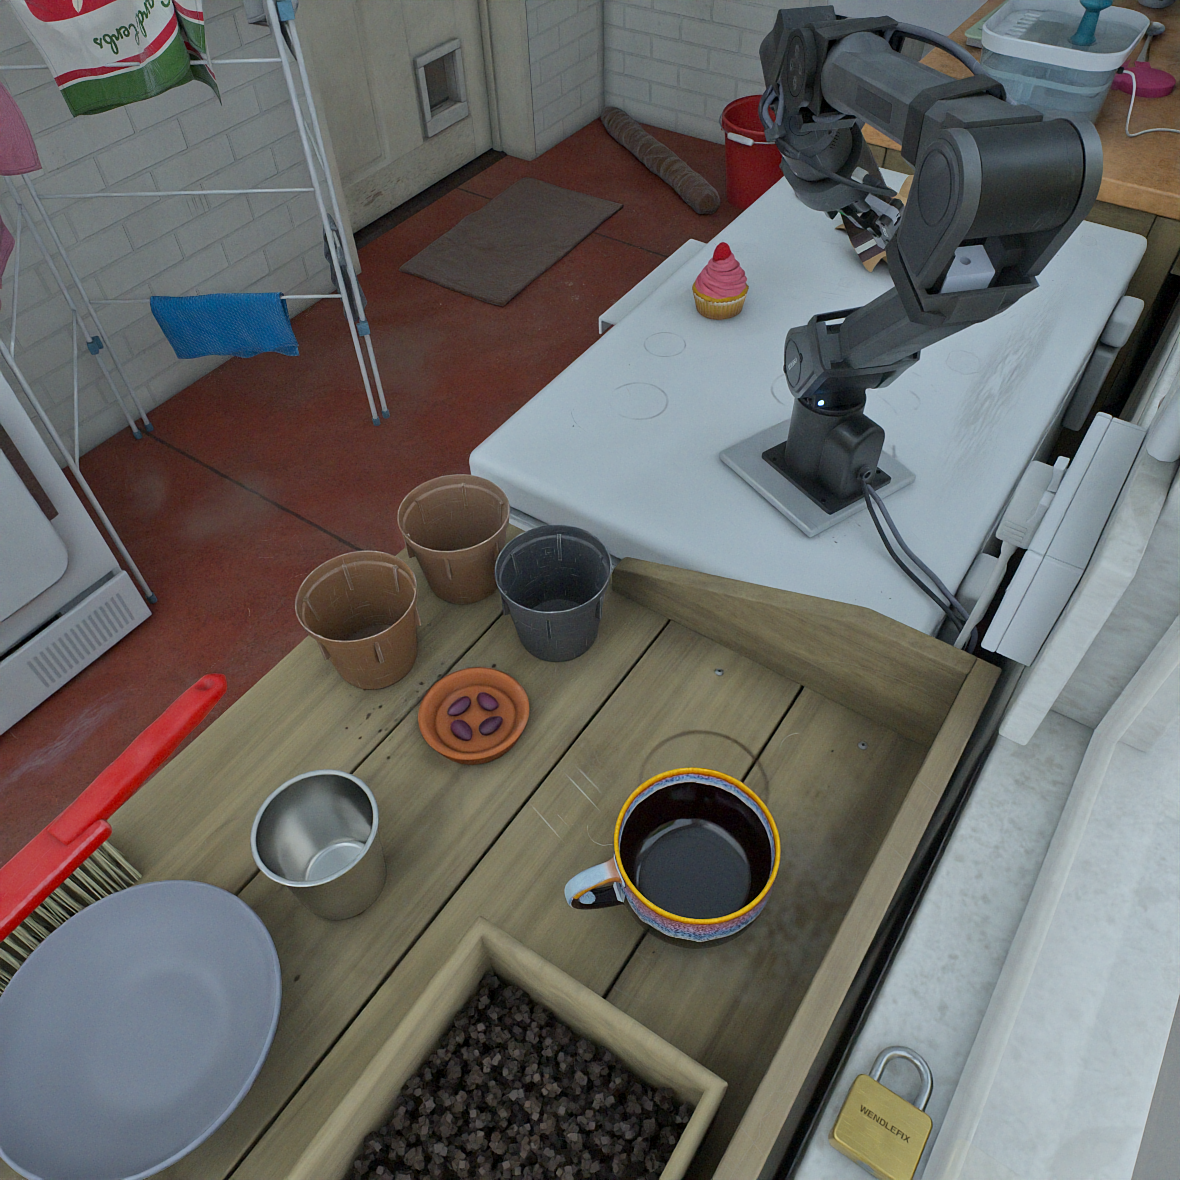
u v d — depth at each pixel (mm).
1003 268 602
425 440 2268
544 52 3046
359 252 2853
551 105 3190
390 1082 507
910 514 880
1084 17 1271
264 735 723
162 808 684
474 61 3018
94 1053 566
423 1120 506
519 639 780
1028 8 1378
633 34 3204
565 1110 511
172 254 2233
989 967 516
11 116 1614
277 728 727
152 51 1614
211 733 726
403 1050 504
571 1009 532
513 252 2822
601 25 3235
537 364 2460
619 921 622
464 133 3120
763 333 1076
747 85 3090
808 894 632
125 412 2233
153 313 2042
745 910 552
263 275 2482
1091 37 1282
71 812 608
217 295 2033
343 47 2583
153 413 2359
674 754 705
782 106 789
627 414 985
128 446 2277
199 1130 515
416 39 2794
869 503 854
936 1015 500
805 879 639
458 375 2436
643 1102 524
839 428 836
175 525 2094
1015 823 571
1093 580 459
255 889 642
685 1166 459
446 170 3122
